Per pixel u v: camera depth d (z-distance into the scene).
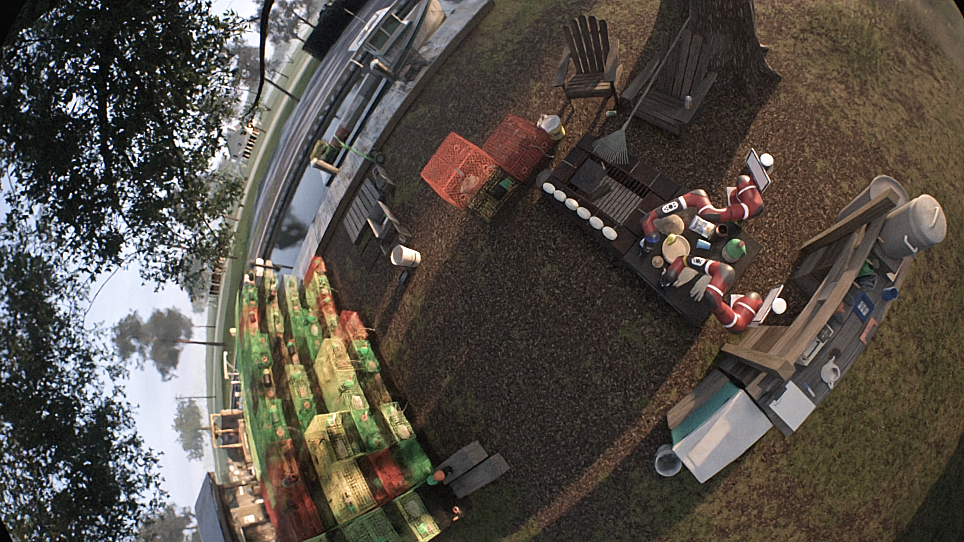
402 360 4.066
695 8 1.495
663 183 1.914
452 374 3.474
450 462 2.932
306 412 3.198
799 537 0.952
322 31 13.565
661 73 1.981
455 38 4.601
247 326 4.400
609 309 2.515
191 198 1.749
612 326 2.474
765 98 1.688
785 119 1.576
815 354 0.902
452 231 3.835
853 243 0.861
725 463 1.197
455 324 3.560
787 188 1.605
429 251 4.045
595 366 2.504
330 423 2.713
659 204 1.924
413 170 4.652
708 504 1.600
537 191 3.153
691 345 2.028
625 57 2.651
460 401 3.341
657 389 2.133
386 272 4.609
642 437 2.116
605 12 2.856
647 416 2.134
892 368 0.806
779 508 1.190
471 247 3.594
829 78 1.179
